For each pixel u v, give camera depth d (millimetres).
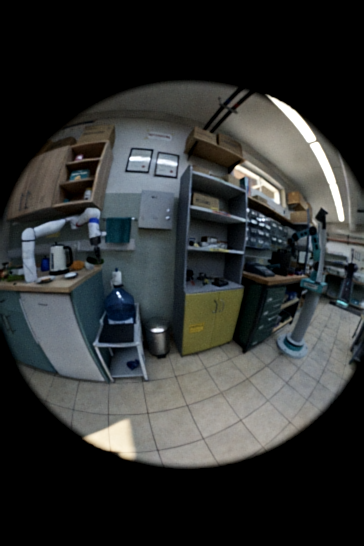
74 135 418
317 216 692
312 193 1585
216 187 995
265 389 639
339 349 662
